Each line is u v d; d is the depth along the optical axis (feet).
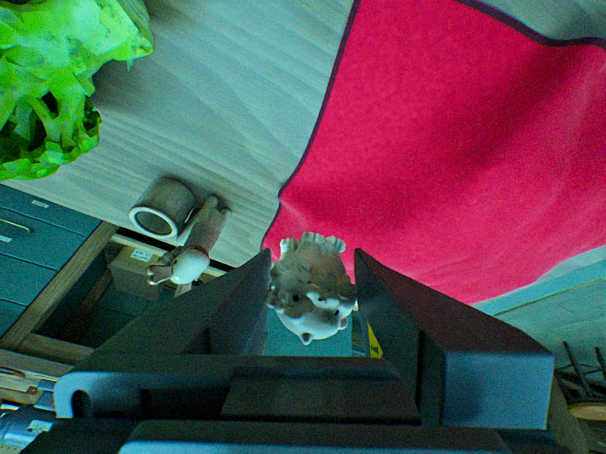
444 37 0.616
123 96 0.838
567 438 7.223
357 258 0.385
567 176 0.613
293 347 4.604
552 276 1.191
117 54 0.602
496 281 0.877
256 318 0.325
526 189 0.636
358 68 0.686
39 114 0.627
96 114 0.771
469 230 0.743
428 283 0.928
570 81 0.546
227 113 0.832
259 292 0.339
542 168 0.610
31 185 1.222
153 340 0.179
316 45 0.667
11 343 3.197
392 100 0.733
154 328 0.193
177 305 0.228
